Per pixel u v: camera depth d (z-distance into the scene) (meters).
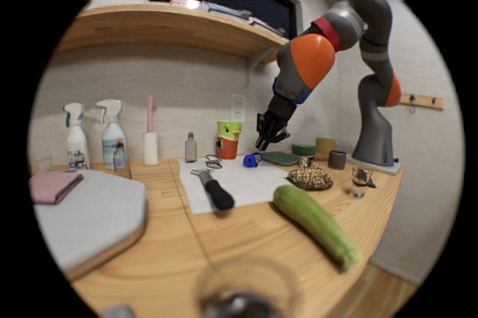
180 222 0.191
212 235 0.174
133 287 0.077
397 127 0.706
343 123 1.085
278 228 0.195
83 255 0.063
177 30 0.353
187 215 0.214
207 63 0.538
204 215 0.216
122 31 0.273
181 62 0.485
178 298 0.082
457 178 0.296
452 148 0.339
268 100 0.726
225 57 0.569
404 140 0.668
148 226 0.168
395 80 0.409
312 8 0.778
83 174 0.208
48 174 0.126
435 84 0.386
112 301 0.053
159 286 0.089
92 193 0.155
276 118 0.430
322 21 0.295
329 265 0.122
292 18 0.780
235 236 0.176
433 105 0.433
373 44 0.346
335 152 0.530
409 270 0.473
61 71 0.221
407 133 0.644
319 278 0.108
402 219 0.650
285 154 0.713
